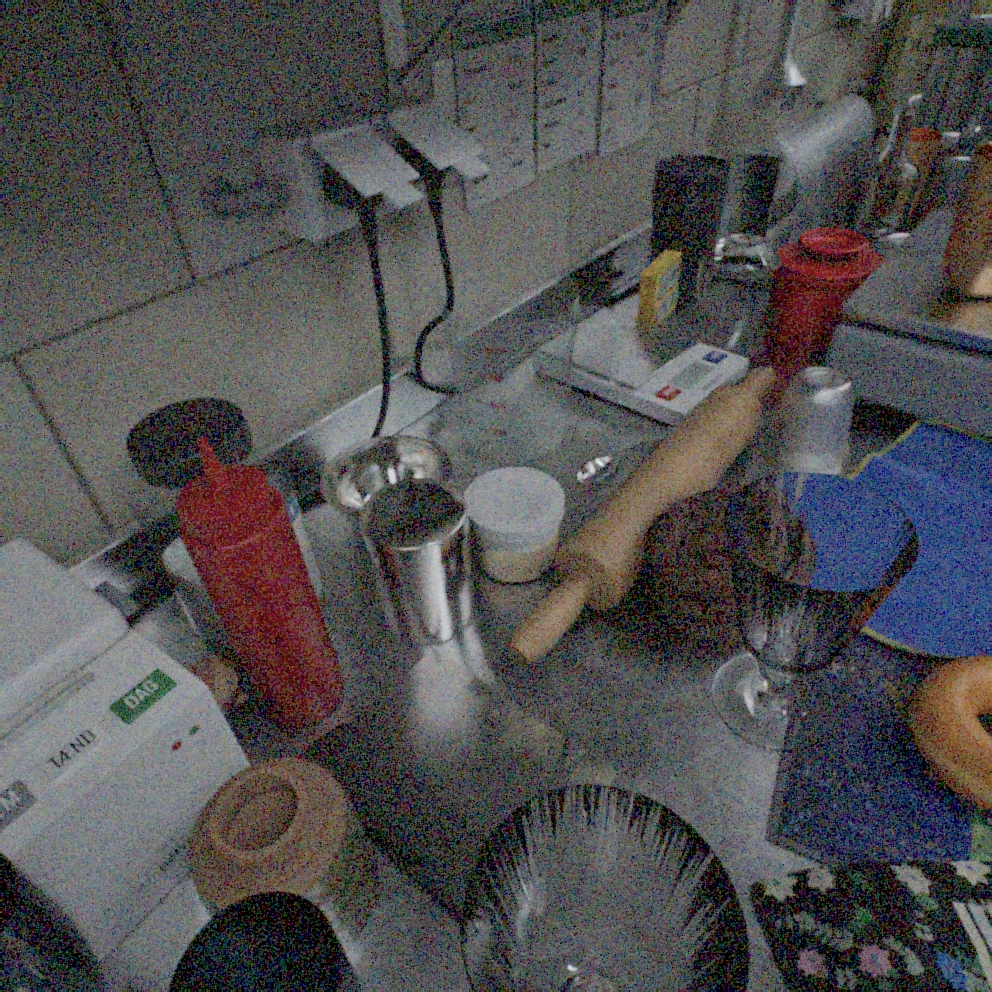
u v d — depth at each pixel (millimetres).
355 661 490
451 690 463
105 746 327
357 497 614
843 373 605
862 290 652
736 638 477
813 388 592
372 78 553
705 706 447
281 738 447
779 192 912
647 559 507
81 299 451
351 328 635
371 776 401
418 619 479
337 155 477
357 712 458
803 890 355
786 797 398
